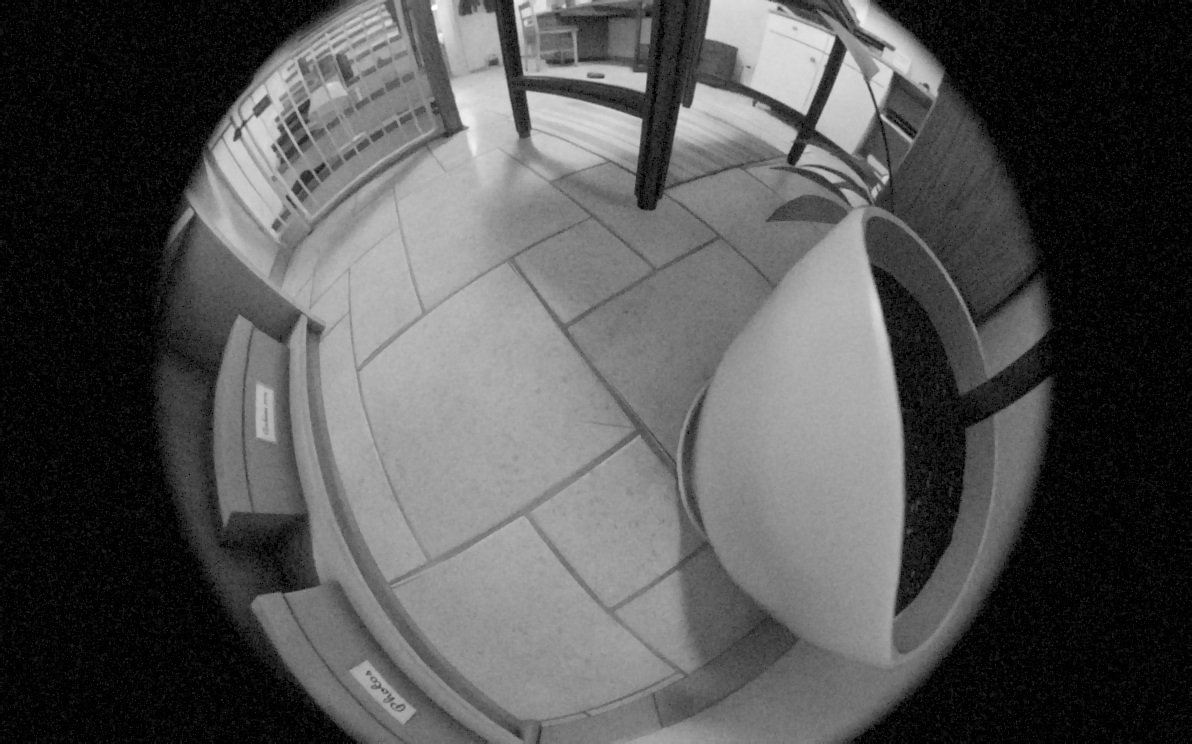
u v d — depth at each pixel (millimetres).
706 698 116
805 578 53
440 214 463
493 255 408
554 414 317
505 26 226
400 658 112
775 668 112
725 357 173
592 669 189
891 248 104
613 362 341
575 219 437
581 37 1262
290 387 236
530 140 589
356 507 253
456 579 234
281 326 258
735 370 138
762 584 78
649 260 402
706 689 132
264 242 326
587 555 257
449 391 325
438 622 201
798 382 78
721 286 387
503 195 475
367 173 572
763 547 78
